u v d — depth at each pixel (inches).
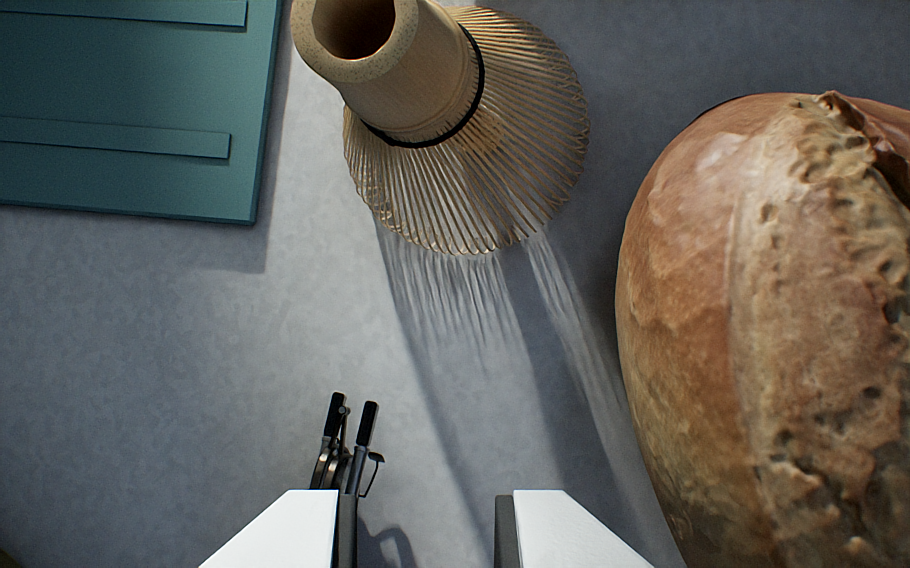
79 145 19.14
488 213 17.24
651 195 16.05
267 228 18.83
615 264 18.10
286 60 18.99
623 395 17.94
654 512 17.76
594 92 18.33
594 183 18.23
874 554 14.31
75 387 19.04
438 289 18.41
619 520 17.81
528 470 18.04
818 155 15.43
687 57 18.19
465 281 18.37
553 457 18.00
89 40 19.28
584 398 18.01
